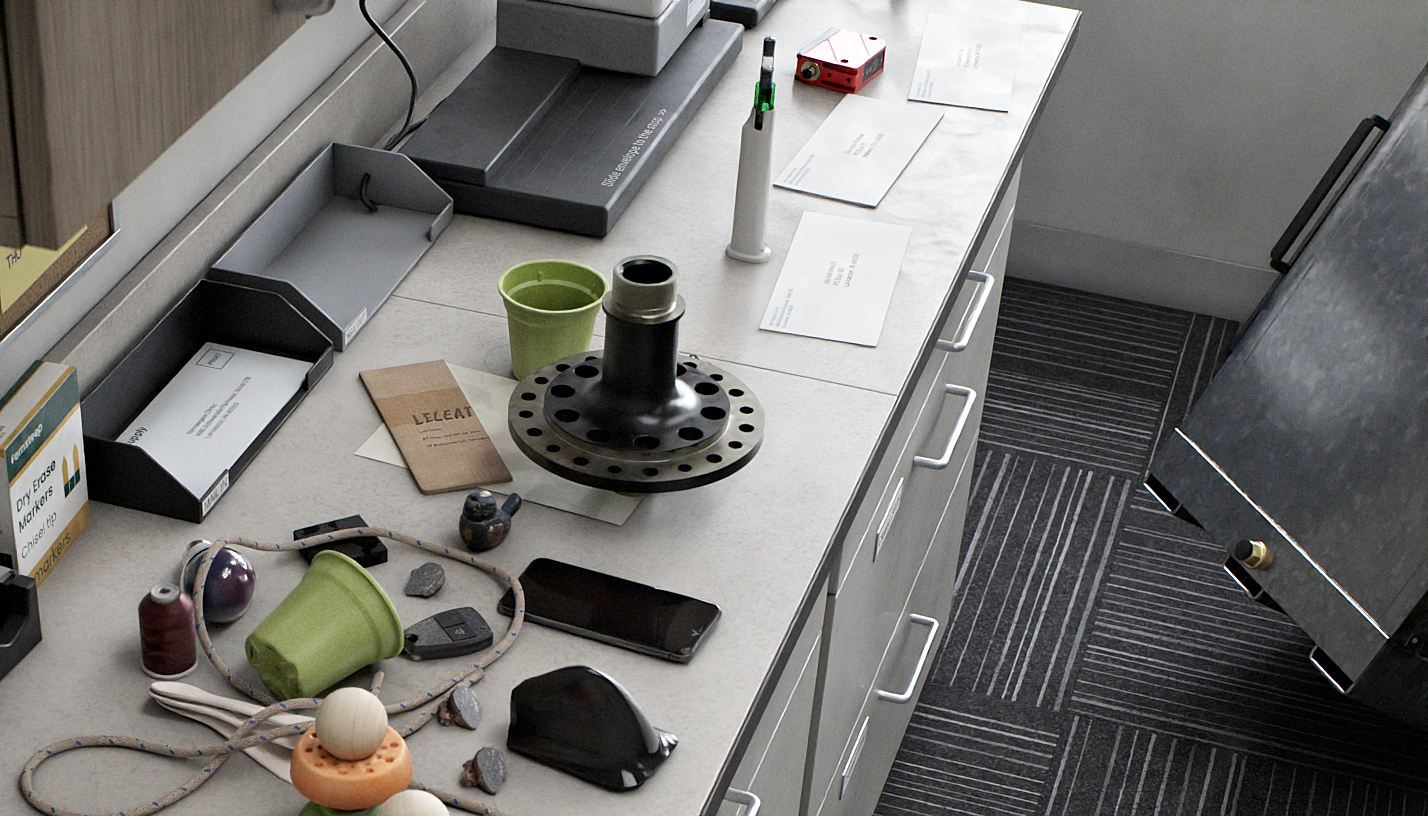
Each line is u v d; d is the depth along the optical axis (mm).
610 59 2570
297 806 1745
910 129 2583
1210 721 3321
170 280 2158
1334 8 3789
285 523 2011
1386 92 3837
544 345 2137
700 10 2670
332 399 2157
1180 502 3233
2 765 1774
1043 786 3212
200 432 2104
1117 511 3704
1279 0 3812
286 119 2353
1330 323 3088
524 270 2171
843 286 2323
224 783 1763
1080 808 3180
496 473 2062
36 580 1933
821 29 2783
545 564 1959
